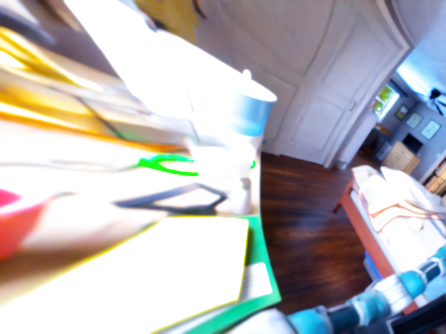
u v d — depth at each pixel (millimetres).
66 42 564
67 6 412
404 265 1156
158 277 184
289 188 1507
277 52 1042
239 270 225
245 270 247
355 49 1358
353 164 3136
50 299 167
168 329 175
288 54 1081
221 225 253
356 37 1270
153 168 304
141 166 301
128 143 321
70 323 161
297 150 1894
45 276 201
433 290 951
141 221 245
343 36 1210
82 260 211
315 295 924
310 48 1130
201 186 247
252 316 228
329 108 1748
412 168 4336
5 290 194
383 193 1260
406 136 4227
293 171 1746
